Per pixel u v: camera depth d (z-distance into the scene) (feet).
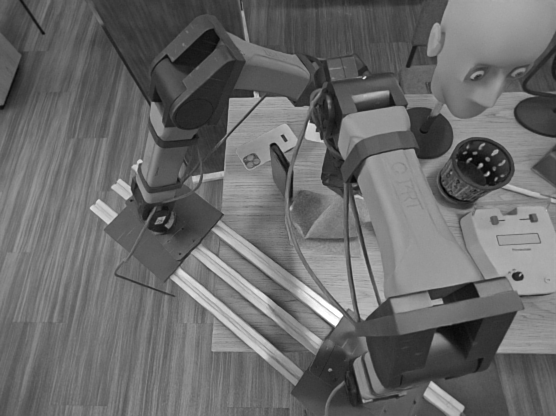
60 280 5.016
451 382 2.983
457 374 0.956
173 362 4.553
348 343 2.155
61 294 4.939
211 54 1.370
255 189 2.706
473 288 0.811
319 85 1.464
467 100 1.989
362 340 2.159
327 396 2.051
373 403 1.821
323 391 2.061
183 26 2.977
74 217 5.380
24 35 6.893
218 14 2.926
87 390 4.464
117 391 4.447
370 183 1.015
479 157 2.485
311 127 2.897
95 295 4.917
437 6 3.580
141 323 4.752
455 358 0.924
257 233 2.571
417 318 0.774
